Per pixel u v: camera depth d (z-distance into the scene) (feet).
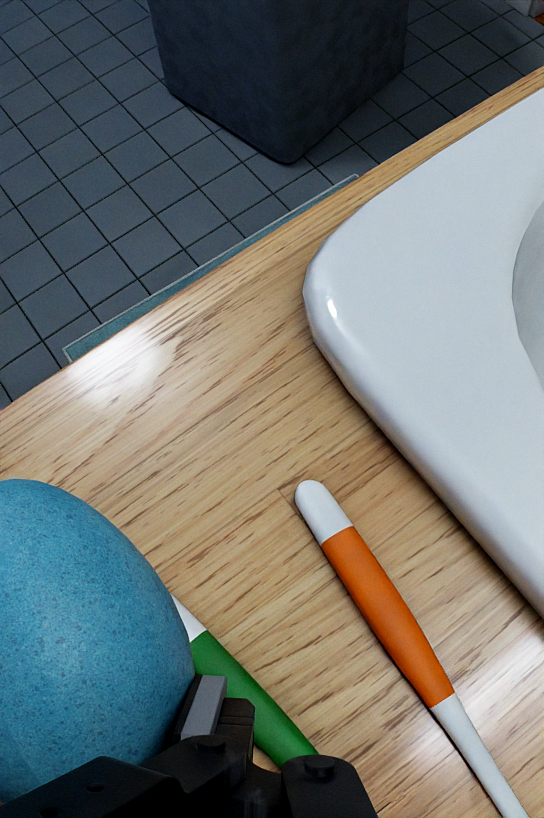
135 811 0.320
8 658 0.466
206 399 1.055
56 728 0.463
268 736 0.843
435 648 0.904
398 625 0.884
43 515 0.522
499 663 0.891
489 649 0.899
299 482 0.999
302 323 1.093
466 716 0.850
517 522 0.886
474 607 0.920
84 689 0.470
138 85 5.180
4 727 0.460
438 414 0.947
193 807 0.362
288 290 1.116
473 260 1.034
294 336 1.085
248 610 0.937
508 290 1.022
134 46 5.351
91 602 0.494
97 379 1.078
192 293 1.124
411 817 0.828
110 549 0.532
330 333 1.006
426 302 1.012
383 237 1.057
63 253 4.635
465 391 0.957
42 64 5.348
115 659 0.486
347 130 4.890
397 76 5.067
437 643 0.906
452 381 0.964
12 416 1.063
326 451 1.014
